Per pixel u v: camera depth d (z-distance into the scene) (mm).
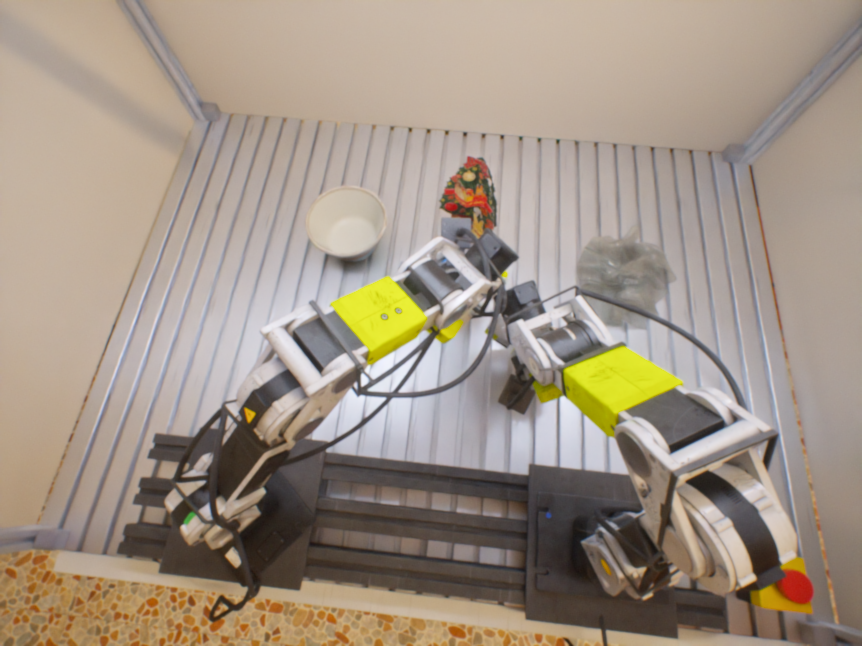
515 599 593
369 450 702
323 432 712
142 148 809
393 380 755
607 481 640
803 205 752
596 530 509
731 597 627
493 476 649
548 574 590
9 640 1273
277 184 888
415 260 480
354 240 831
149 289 814
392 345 431
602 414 363
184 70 862
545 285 804
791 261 766
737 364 749
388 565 608
